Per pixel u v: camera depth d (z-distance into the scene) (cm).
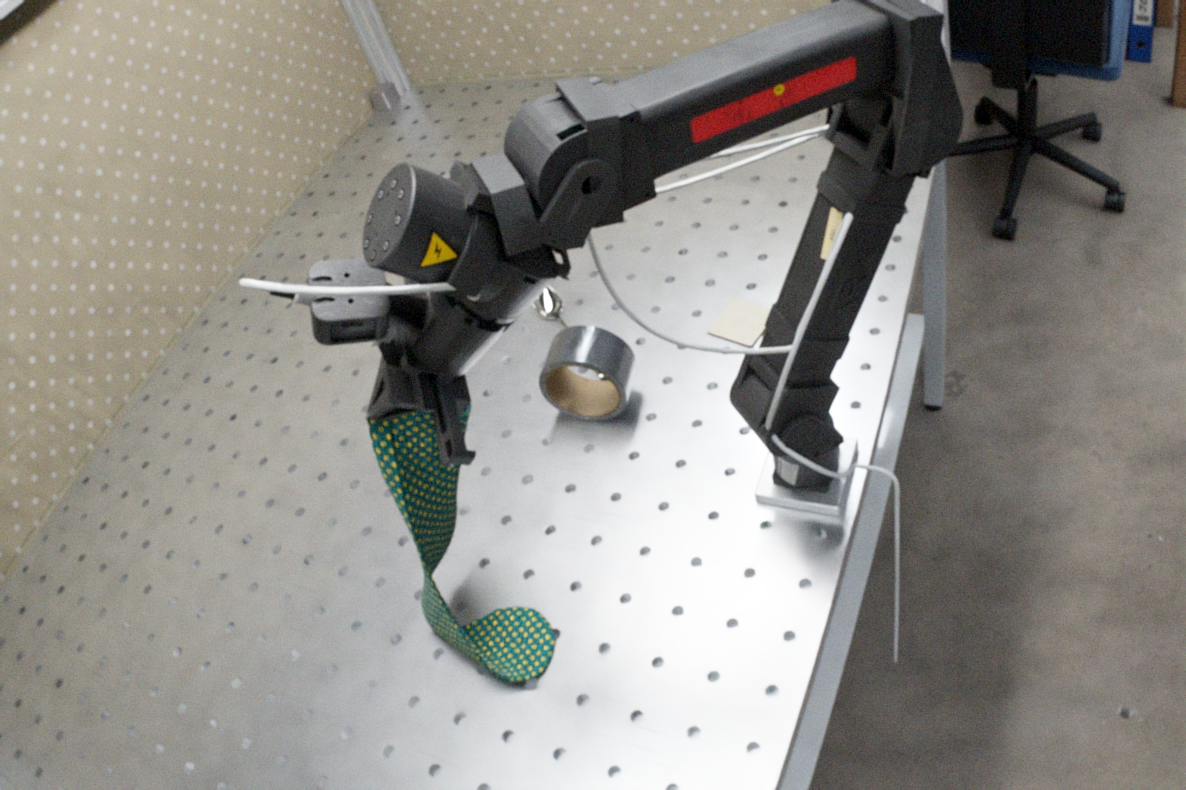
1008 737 125.8
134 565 99.1
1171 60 225.6
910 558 151.6
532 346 105.0
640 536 83.5
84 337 112.7
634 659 75.2
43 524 109.1
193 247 128.3
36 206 102.7
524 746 72.4
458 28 148.6
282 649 85.5
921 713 132.9
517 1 139.8
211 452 108.7
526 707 74.8
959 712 131.0
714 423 90.0
